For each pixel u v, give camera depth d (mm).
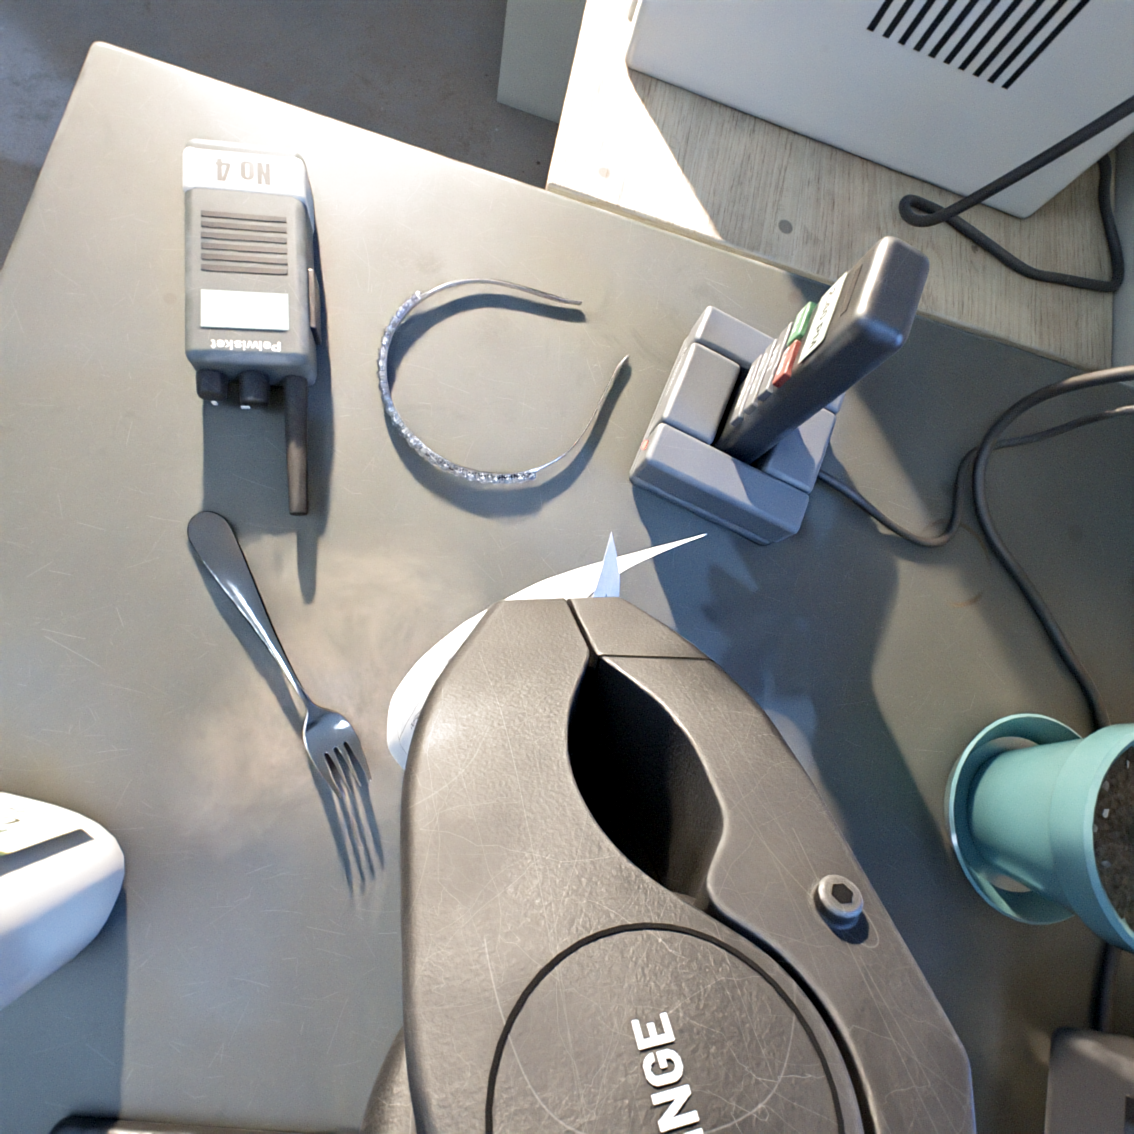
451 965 81
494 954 83
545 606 151
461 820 96
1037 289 606
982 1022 433
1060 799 361
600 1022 79
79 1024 321
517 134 1294
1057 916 433
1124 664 506
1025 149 544
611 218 460
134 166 389
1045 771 389
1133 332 605
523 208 445
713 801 108
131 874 335
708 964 86
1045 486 515
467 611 395
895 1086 78
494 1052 75
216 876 344
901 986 87
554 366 433
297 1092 337
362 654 377
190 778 348
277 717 362
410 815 96
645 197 522
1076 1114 307
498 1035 76
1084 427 534
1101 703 485
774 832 103
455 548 399
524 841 95
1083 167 551
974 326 583
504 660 129
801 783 111
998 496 503
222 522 368
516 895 89
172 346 379
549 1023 78
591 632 143
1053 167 556
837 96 527
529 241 443
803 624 447
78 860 292
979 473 484
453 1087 72
